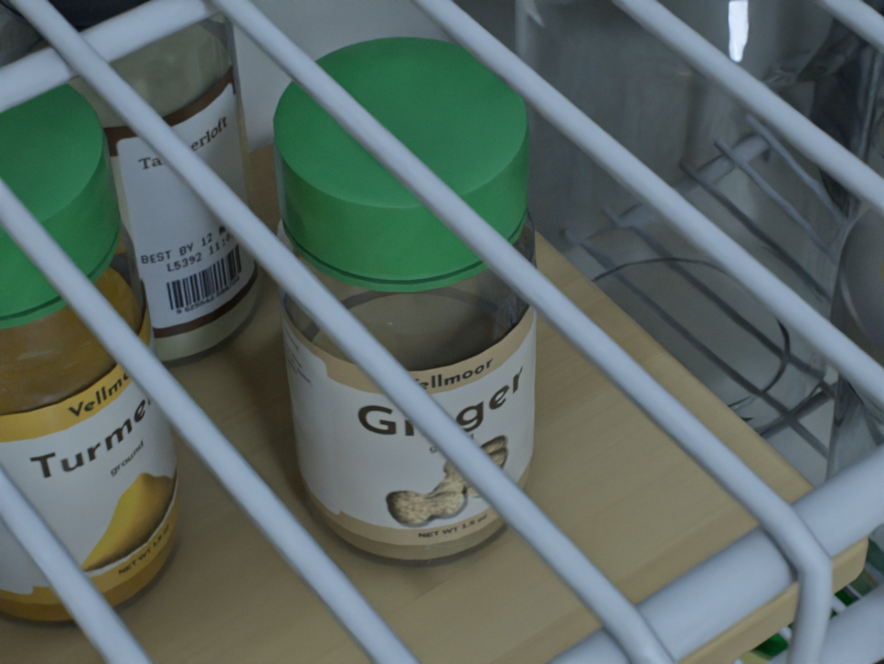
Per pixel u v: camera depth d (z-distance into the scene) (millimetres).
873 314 476
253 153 489
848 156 197
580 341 183
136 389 365
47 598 388
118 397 360
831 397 598
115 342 183
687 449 176
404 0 553
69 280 188
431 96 351
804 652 176
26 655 397
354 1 542
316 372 371
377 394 367
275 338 450
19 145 336
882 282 483
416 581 407
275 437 431
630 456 427
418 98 351
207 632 400
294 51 208
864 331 473
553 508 419
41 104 342
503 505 171
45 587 385
